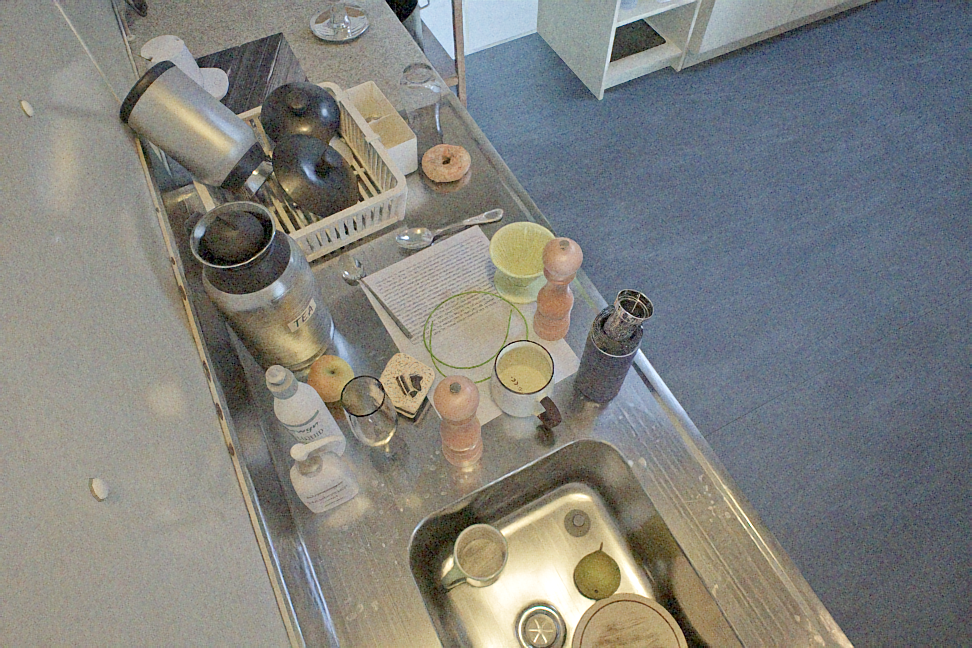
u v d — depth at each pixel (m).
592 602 0.952
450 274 1.054
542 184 2.351
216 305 0.812
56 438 0.355
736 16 2.490
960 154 2.428
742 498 0.854
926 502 1.734
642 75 2.670
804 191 2.329
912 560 1.655
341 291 1.038
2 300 0.362
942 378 1.930
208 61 1.339
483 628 0.934
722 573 0.809
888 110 2.557
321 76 1.311
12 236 0.412
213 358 0.807
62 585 0.299
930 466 1.787
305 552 0.824
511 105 2.576
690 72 2.680
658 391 0.937
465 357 0.973
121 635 0.330
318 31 1.366
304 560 0.806
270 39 1.376
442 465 0.886
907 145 2.453
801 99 2.591
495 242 0.982
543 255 0.831
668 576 0.905
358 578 0.809
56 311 0.430
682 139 2.471
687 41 2.554
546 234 0.989
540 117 2.538
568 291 0.904
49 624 0.276
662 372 1.947
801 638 0.769
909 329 2.021
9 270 0.387
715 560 0.818
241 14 1.426
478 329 0.999
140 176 0.919
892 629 1.570
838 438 1.833
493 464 0.886
